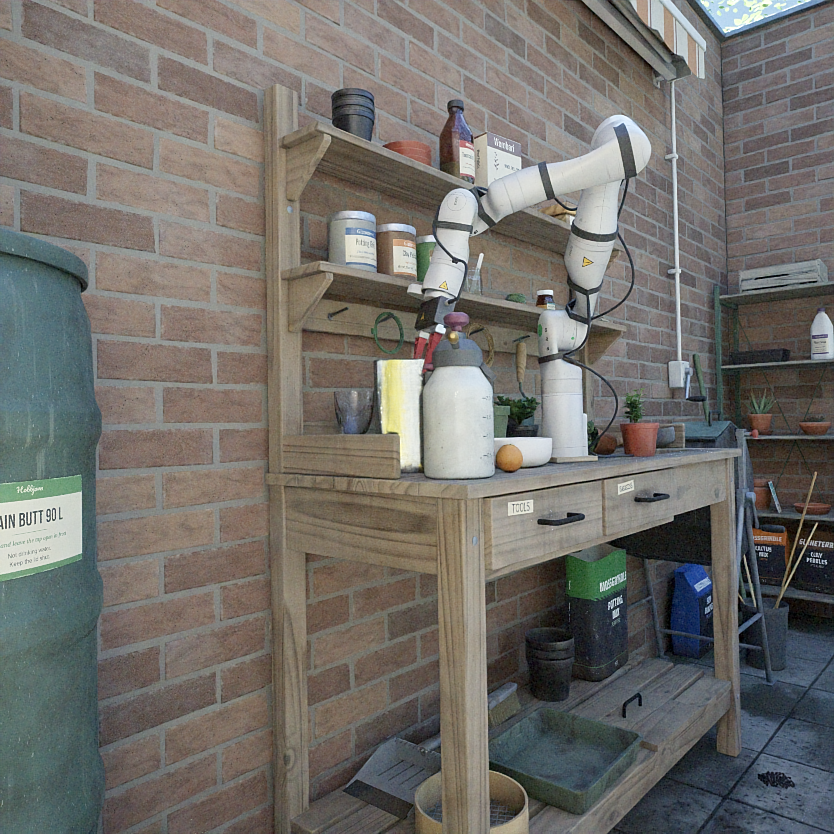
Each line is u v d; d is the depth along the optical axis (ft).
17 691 2.108
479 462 3.629
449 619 3.443
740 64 11.645
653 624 8.926
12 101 3.414
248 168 4.458
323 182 4.939
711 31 11.487
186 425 4.082
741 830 5.274
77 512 2.377
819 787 5.870
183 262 4.096
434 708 5.693
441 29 6.023
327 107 4.981
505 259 6.666
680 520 7.288
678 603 9.173
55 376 2.278
